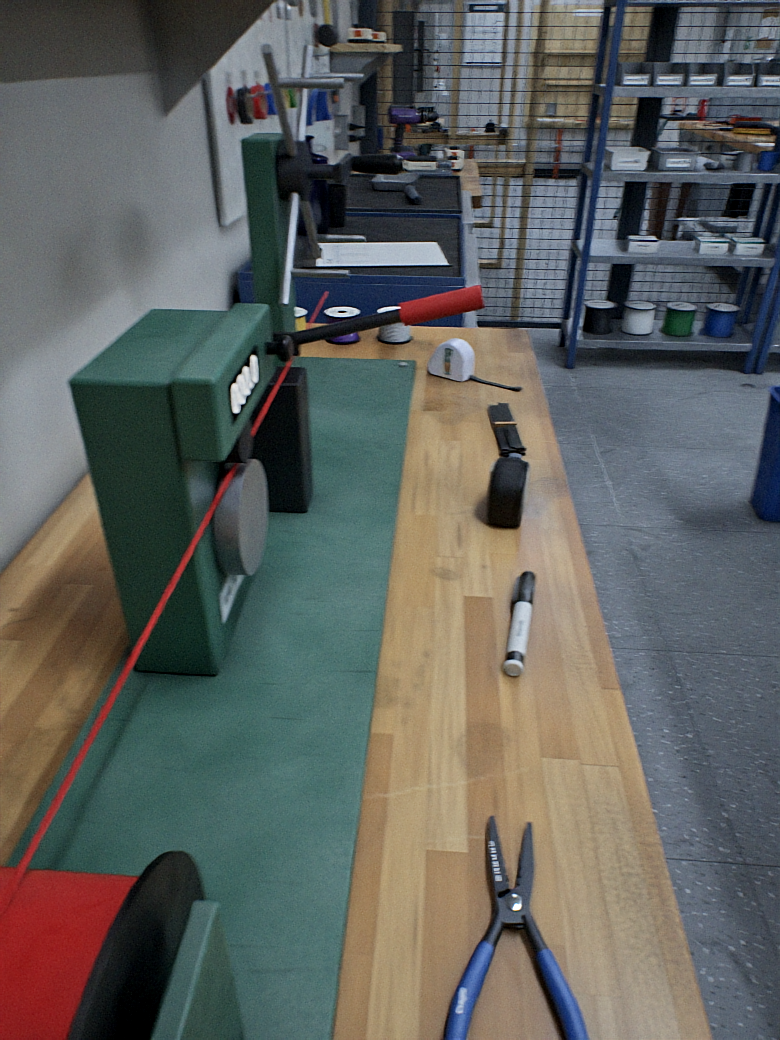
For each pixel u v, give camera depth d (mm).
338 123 2805
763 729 1759
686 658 1962
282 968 422
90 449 509
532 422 1070
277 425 777
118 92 990
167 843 487
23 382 794
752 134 4740
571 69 8701
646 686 1875
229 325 562
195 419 485
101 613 704
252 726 572
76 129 884
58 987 264
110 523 540
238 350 524
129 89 1023
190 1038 290
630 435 3098
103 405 490
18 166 768
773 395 2397
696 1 2923
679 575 2273
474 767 555
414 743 574
